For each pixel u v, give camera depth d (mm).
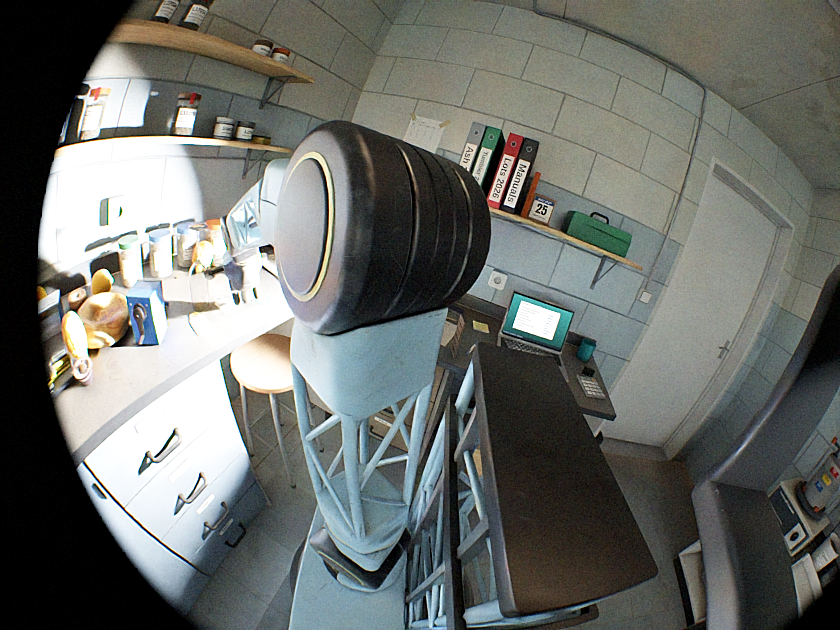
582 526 136
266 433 980
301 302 126
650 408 1779
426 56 1229
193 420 331
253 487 546
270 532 553
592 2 850
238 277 446
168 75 242
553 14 1066
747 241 1386
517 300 1329
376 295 117
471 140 1064
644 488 1409
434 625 140
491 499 156
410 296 140
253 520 550
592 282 1441
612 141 1249
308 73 871
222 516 333
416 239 125
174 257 542
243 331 491
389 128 1362
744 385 1447
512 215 1119
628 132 1223
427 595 193
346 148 99
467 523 433
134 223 339
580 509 151
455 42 1191
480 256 177
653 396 1751
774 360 1231
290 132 967
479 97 1272
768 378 1232
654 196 1289
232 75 508
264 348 799
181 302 426
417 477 1173
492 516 144
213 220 648
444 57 1223
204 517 274
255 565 371
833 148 564
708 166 1190
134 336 228
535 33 1130
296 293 128
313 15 666
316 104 1035
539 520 138
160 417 227
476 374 300
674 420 1788
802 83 448
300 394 182
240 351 718
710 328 1572
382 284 117
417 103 1311
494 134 1047
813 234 1045
